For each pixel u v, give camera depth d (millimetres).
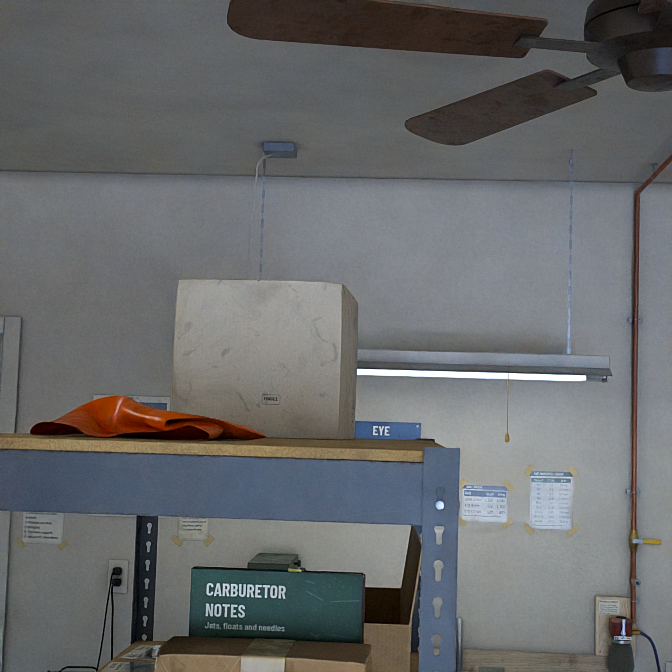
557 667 4102
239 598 1449
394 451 1268
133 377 4294
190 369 2036
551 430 4190
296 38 1729
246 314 2034
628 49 1734
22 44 2890
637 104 3240
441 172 4163
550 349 4212
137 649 2366
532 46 1752
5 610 4248
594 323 4210
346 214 4295
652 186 4237
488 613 4152
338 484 1267
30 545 4268
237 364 2029
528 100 2049
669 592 4121
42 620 4244
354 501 1264
